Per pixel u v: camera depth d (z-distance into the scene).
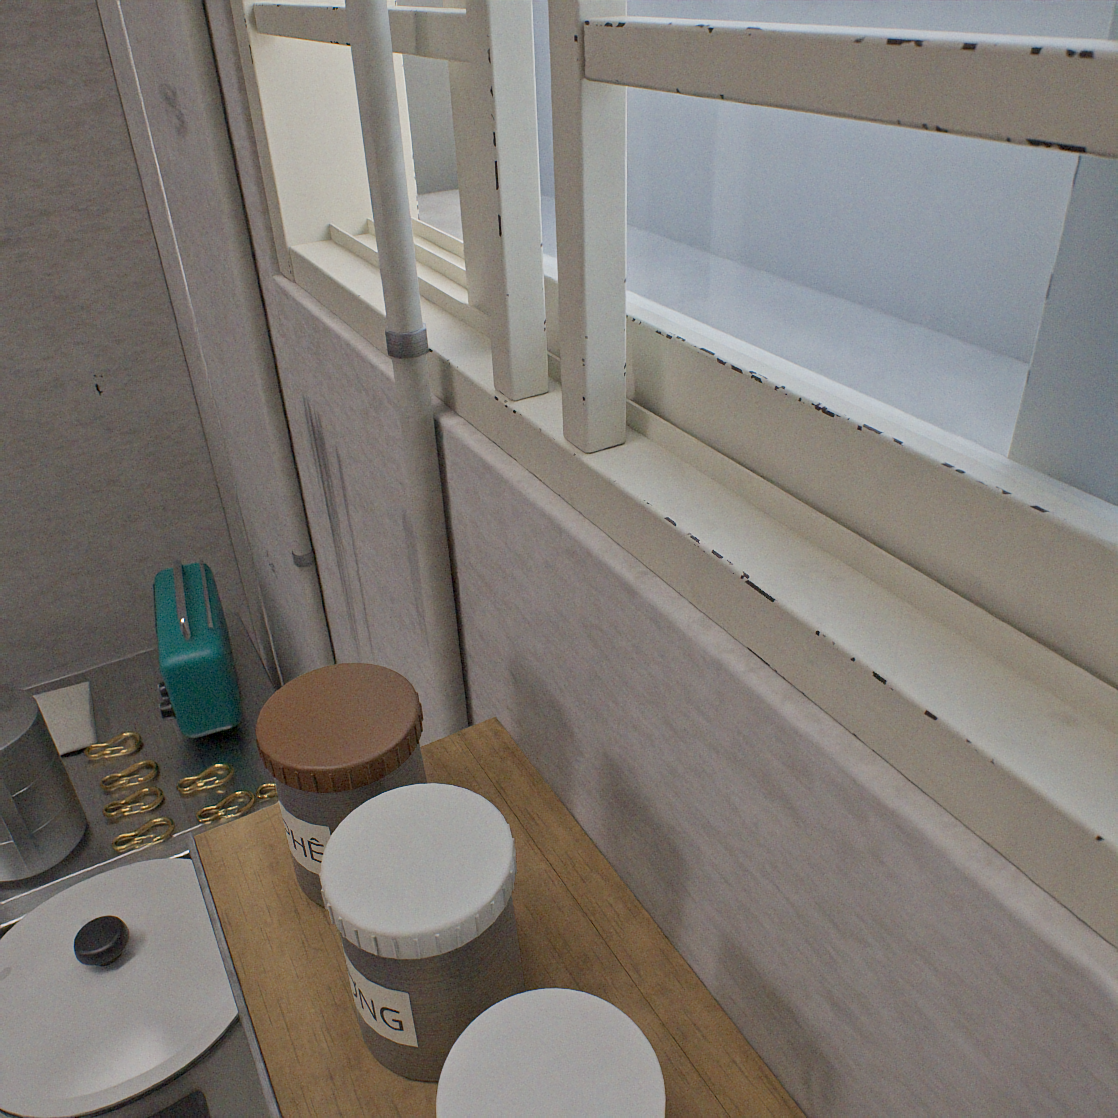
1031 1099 0.270
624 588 0.400
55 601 1.549
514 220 0.434
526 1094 0.327
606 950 0.462
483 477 0.506
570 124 0.357
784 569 0.341
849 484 0.340
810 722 0.317
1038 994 0.256
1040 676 0.282
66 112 1.259
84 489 1.492
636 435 0.440
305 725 0.453
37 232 1.304
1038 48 0.197
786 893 0.357
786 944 0.368
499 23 0.391
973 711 0.275
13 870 1.129
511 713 0.581
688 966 0.453
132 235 1.364
